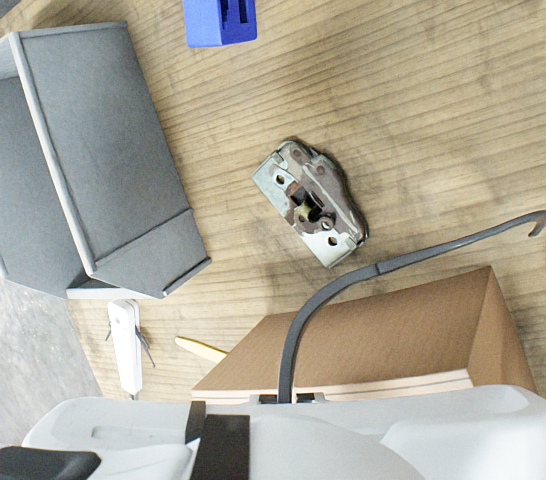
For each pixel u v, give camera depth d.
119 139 0.406
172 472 0.085
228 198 0.413
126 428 0.164
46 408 2.469
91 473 0.095
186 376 0.476
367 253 0.343
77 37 0.409
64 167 0.357
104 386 0.571
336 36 0.339
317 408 0.176
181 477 0.085
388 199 0.329
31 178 0.483
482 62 0.282
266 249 0.396
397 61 0.315
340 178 0.340
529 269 0.273
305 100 0.359
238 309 0.422
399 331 0.270
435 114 0.304
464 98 0.291
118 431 0.164
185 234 0.424
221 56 0.399
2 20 0.585
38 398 2.503
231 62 0.394
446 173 0.303
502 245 0.283
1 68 0.447
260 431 0.099
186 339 0.464
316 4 0.345
